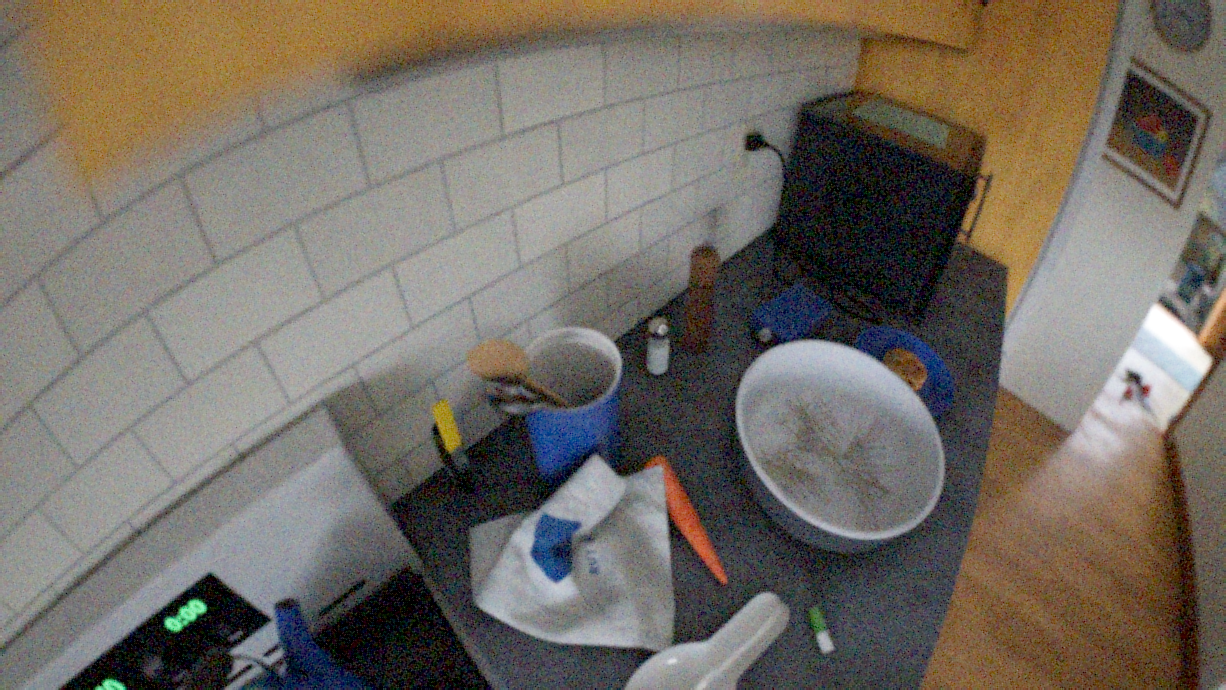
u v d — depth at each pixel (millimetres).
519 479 556
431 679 372
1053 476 1462
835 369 634
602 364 530
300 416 374
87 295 177
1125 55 517
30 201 116
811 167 838
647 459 581
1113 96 590
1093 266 1316
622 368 475
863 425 600
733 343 748
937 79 936
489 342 346
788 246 994
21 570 129
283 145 272
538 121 449
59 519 173
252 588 308
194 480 297
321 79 272
